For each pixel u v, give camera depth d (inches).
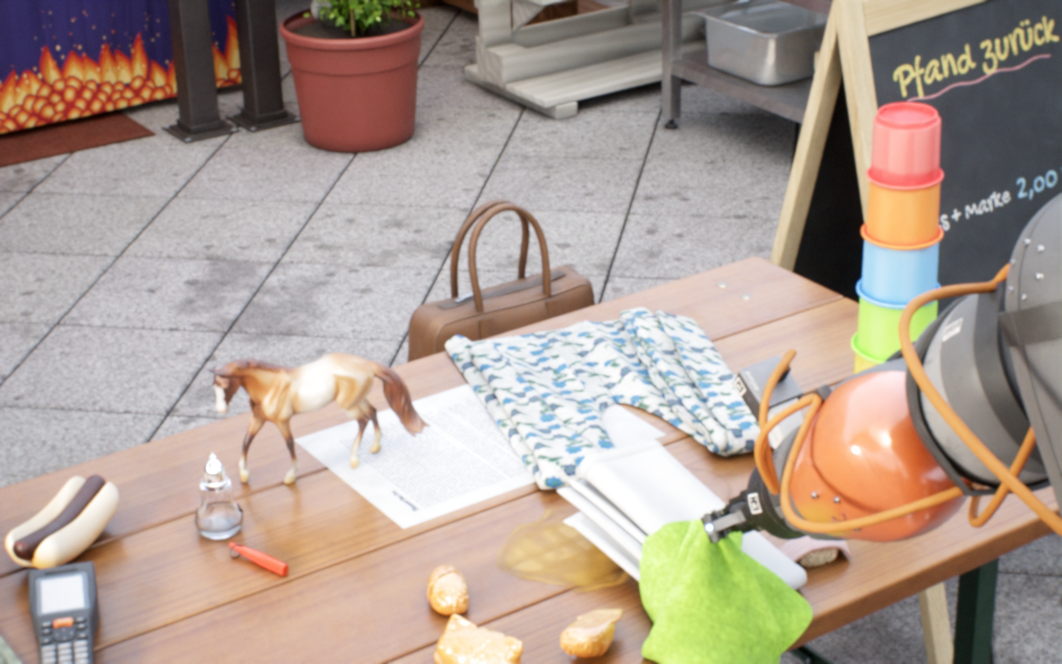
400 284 175.52
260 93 216.43
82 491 76.30
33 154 210.28
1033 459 49.66
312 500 78.66
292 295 173.86
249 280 177.27
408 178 200.95
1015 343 43.74
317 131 208.76
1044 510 41.39
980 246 113.85
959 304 51.54
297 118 218.81
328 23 211.83
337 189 198.47
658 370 87.40
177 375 159.39
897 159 78.93
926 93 109.82
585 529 73.06
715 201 192.57
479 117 218.68
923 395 51.49
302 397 78.49
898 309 81.53
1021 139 115.49
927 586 73.25
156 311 171.38
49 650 67.29
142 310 171.66
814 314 94.04
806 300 95.59
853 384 58.08
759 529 65.77
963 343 49.87
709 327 92.98
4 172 205.81
